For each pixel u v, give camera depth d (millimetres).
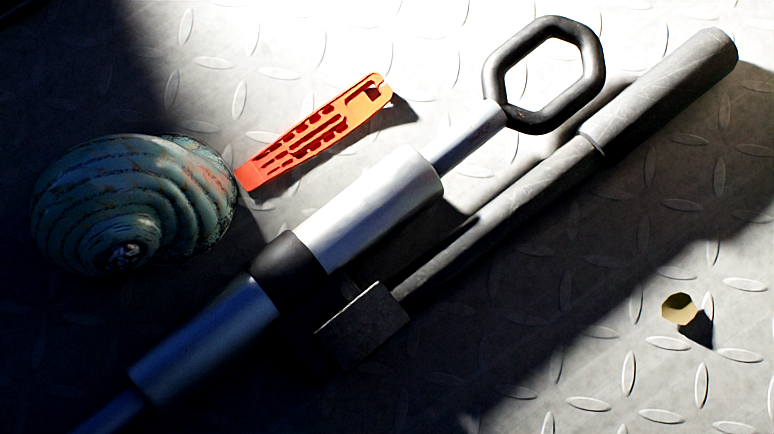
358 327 707
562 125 788
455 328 748
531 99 793
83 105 785
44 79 790
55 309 745
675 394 739
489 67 763
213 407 730
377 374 738
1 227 760
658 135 788
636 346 747
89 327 743
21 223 761
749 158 785
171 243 744
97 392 731
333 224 719
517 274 759
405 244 763
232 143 780
